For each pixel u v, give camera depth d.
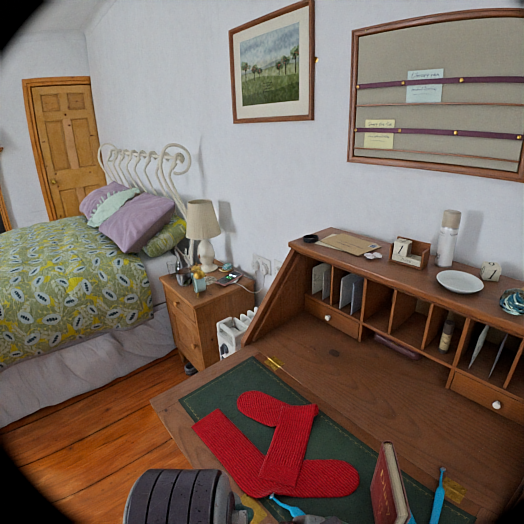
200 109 1.616
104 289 1.549
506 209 0.713
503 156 0.675
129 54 2.166
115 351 1.686
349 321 0.942
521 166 0.649
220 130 1.529
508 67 0.608
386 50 0.805
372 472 0.556
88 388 1.618
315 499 0.512
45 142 3.064
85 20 2.641
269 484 0.537
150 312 1.769
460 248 0.827
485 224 0.761
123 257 1.707
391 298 1.004
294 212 1.290
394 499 0.382
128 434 1.401
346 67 0.927
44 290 1.382
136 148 2.527
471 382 0.690
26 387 1.385
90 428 1.414
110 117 2.898
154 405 0.715
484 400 0.674
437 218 0.854
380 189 0.964
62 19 2.470
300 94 1.085
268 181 1.360
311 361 0.860
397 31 0.766
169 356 1.950
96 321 1.545
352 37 0.859
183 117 1.778
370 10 0.811
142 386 1.703
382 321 0.903
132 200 1.966
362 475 0.551
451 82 0.706
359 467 0.567
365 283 0.856
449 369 0.808
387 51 0.804
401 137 0.852
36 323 1.317
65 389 1.528
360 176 1.005
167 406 0.714
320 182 1.139
